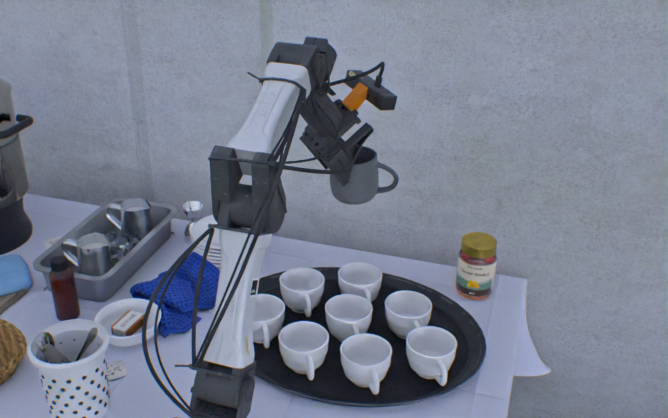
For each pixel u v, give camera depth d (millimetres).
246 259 1043
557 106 1535
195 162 1871
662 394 1763
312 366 1250
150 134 1874
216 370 1106
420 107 1629
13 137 1597
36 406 1242
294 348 1346
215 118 1799
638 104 1487
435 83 1597
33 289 1538
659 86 1460
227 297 1091
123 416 1224
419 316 1355
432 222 1749
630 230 1606
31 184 2069
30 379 1299
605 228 1621
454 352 1275
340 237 1837
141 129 1878
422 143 1665
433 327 1328
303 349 1349
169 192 1935
